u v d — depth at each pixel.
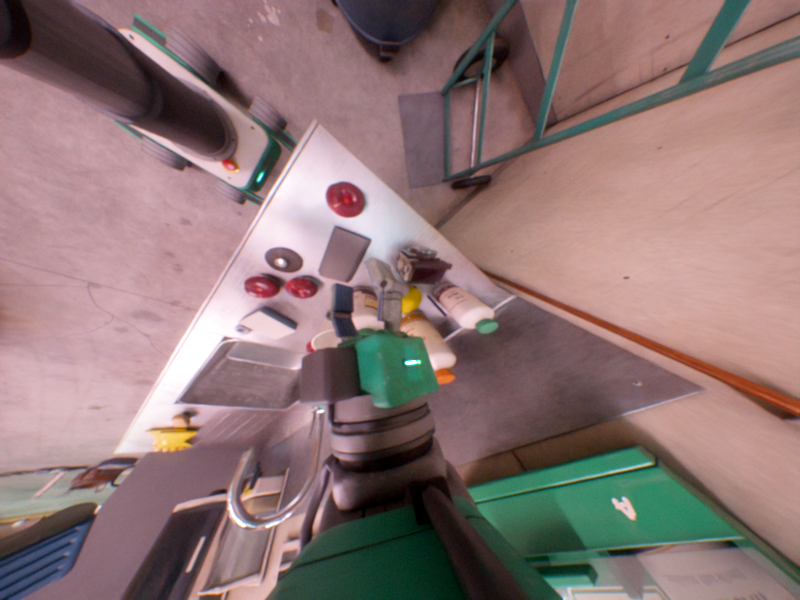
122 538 0.695
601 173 0.494
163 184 0.818
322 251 0.344
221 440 0.874
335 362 0.095
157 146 0.541
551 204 0.555
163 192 0.835
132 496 0.772
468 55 0.586
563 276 0.401
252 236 0.306
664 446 0.208
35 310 1.082
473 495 0.223
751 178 0.287
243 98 0.698
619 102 0.615
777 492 0.160
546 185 0.625
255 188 0.650
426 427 0.095
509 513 0.195
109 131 0.694
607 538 0.151
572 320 0.341
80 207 0.820
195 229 0.953
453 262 0.415
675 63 0.520
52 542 0.057
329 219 0.309
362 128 0.811
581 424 0.256
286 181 0.265
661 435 0.213
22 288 0.994
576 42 0.598
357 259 0.335
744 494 0.168
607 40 0.558
